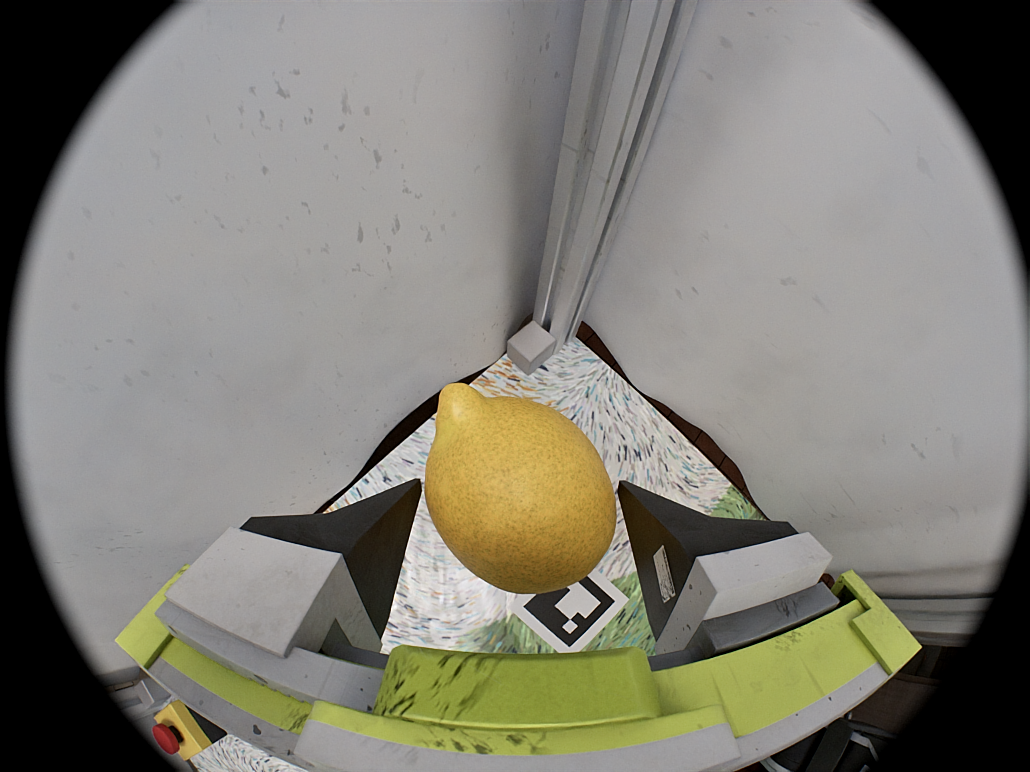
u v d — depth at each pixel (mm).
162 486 109
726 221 167
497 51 97
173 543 144
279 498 217
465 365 330
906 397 128
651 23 79
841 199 100
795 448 244
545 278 281
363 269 155
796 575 51
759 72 91
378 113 92
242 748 142
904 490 140
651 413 353
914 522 145
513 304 315
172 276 76
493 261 223
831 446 204
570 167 175
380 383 252
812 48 60
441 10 66
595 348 1305
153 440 94
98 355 56
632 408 354
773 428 257
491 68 103
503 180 172
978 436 74
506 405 120
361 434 278
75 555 61
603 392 359
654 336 292
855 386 164
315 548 60
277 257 112
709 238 186
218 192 72
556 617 264
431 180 135
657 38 87
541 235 274
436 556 281
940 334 91
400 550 95
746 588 50
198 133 52
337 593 55
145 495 99
